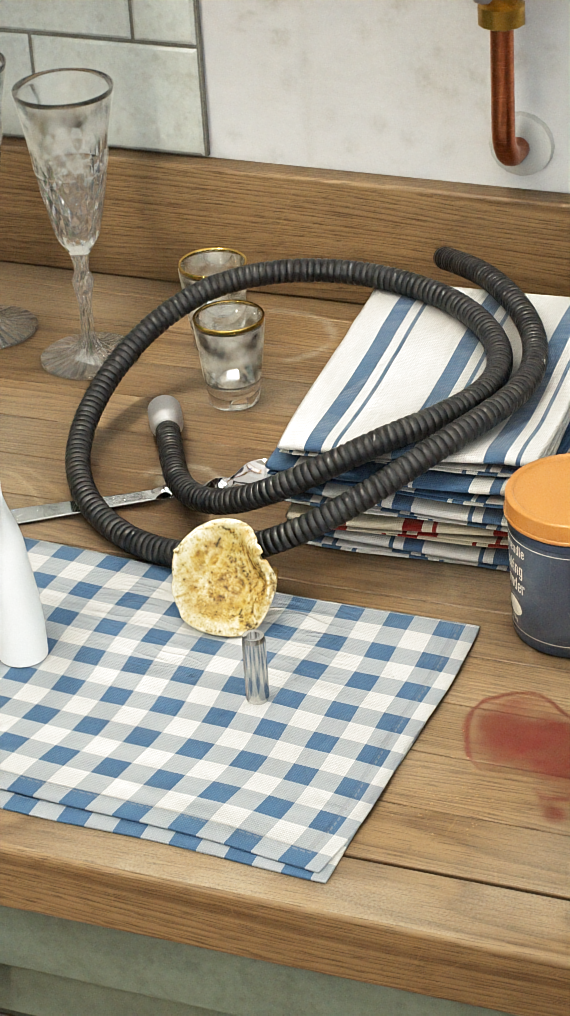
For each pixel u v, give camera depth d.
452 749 1.333
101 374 1.625
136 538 1.500
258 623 1.425
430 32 1.684
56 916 1.295
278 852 1.262
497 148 1.657
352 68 1.717
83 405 1.609
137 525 1.543
